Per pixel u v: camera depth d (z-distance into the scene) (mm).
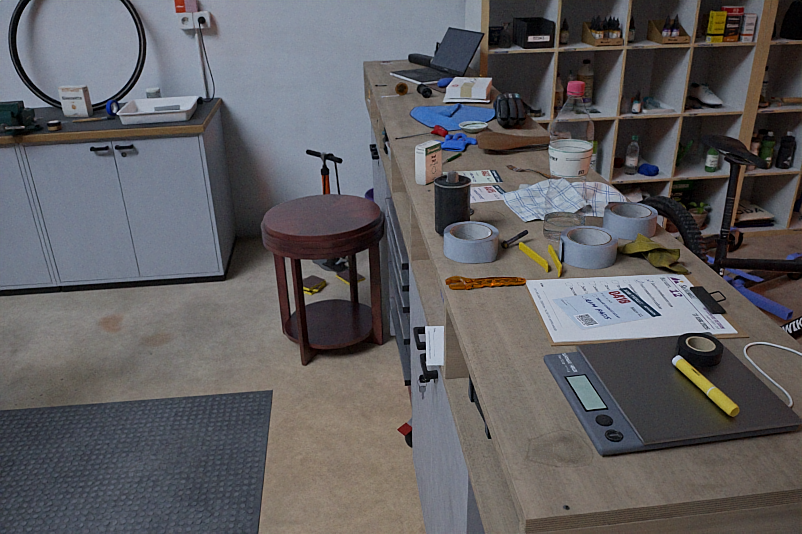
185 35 3500
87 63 3510
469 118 2364
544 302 1152
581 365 959
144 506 2082
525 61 3739
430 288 1620
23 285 3361
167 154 3148
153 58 3534
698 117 3985
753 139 3611
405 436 2252
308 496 2112
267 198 3939
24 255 3293
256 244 3912
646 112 3457
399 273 2117
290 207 2765
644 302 1141
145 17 3442
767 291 3234
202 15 3420
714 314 1099
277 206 2780
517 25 3310
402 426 2239
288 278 3502
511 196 1612
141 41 3372
